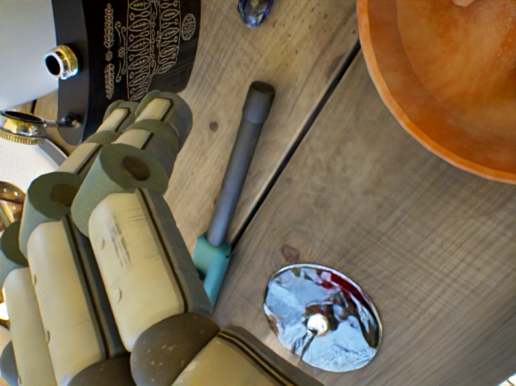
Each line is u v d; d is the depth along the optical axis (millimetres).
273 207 372
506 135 278
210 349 80
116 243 93
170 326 83
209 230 380
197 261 393
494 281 321
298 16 308
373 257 352
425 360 368
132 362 85
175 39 320
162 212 98
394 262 347
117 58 280
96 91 275
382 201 333
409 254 340
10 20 277
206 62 348
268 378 80
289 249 381
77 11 253
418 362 371
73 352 97
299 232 371
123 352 98
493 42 263
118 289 89
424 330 358
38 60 311
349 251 359
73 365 96
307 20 307
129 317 87
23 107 444
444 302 343
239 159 341
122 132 143
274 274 397
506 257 312
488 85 272
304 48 314
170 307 85
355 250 357
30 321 120
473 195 305
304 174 350
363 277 363
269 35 321
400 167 318
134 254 90
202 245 387
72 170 126
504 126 277
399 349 374
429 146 268
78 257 108
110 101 290
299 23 309
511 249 309
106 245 94
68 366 96
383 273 354
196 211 406
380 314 369
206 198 396
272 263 394
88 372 94
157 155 110
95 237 97
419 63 283
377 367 390
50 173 121
